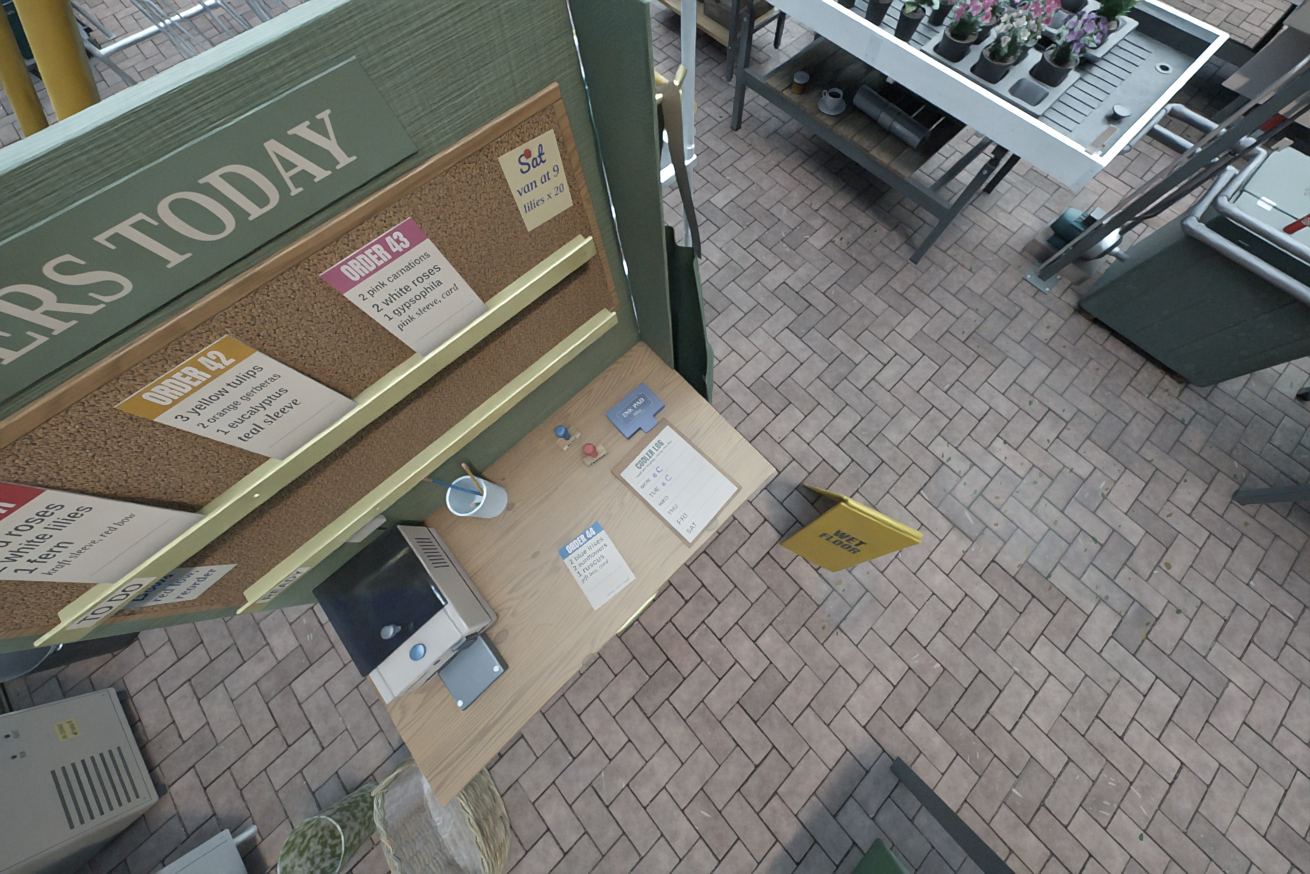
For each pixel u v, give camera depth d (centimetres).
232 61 25.0
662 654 158.0
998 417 186.8
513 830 141.8
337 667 157.9
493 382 65.2
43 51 35.2
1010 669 155.0
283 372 38.9
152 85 24.0
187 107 25.0
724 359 197.6
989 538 170.2
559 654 73.9
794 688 153.8
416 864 127.8
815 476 179.1
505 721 70.7
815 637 159.5
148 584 42.1
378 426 54.3
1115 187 228.6
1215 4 278.1
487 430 75.0
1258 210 143.4
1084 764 145.5
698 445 85.9
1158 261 166.2
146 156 25.2
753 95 255.1
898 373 194.3
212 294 32.0
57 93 37.1
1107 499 174.7
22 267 24.7
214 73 24.8
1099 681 153.4
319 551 58.3
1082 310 203.2
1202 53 153.5
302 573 59.1
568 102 41.8
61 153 23.0
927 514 173.6
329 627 162.2
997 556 167.8
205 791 146.2
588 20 35.0
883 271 212.6
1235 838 138.6
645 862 138.4
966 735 148.6
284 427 42.2
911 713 151.2
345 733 151.0
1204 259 155.6
